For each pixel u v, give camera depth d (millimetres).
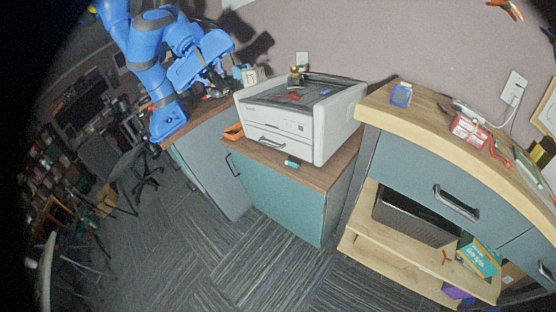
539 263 121
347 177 611
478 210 214
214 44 240
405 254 500
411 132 207
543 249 113
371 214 587
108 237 878
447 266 455
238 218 1058
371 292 789
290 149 474
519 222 153
